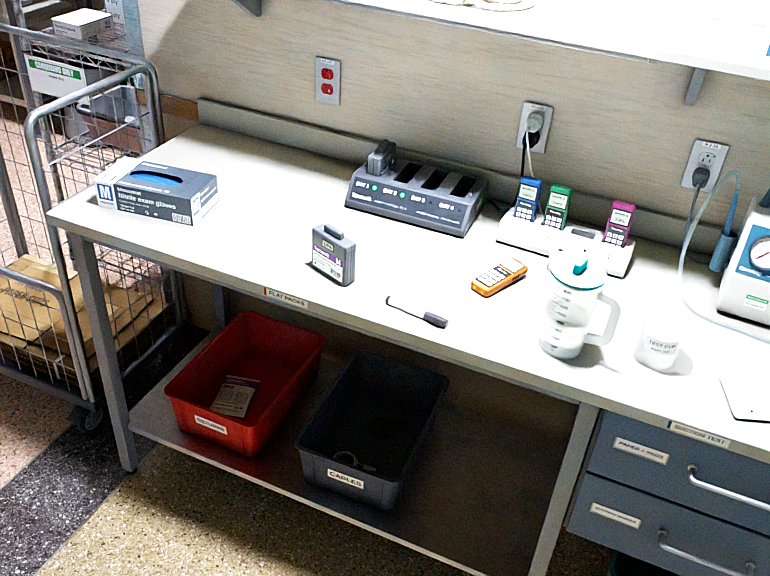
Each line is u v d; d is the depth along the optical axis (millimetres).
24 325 2122
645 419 1270
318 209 1736
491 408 2228
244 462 1996
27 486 2128
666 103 1561
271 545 2021
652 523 1414
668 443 1298
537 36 1341
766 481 1256
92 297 1789
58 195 2616
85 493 2121
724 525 1344
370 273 1537
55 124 4083
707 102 1526
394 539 1843
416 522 1874
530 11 1403
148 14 1985
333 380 2277
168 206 1630
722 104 1517
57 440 2272
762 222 1401
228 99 2025
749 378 1342
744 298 1449
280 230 1651
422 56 1729
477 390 2213
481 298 1490
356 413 2164
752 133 1522
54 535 2004
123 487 2146
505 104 1707
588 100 1624
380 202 1712
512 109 1707
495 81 1688
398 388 2177
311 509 2125
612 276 1584
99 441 2280
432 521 1880
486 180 1754
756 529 1318
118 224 1629
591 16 1402
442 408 2209
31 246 3111
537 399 2135
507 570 1779
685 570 1443
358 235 1654
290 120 1969
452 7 1392
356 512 1888
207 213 1690
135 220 1647
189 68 2024
